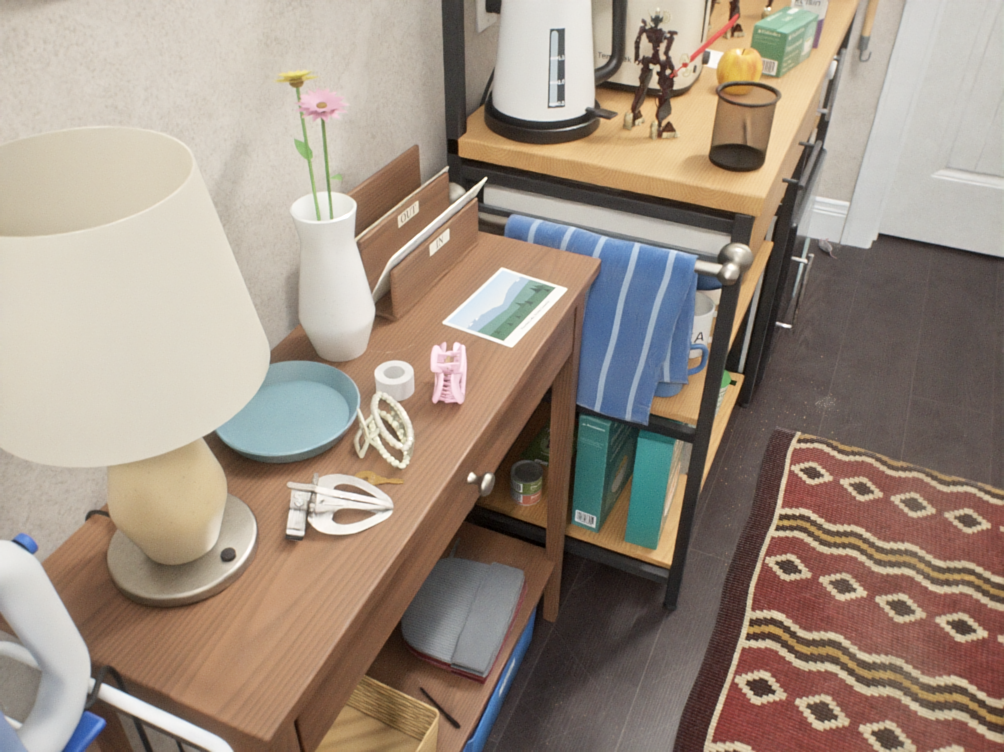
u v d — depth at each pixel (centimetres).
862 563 187.8
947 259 283.5
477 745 149.6
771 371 238.7
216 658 77.4
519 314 117.8
